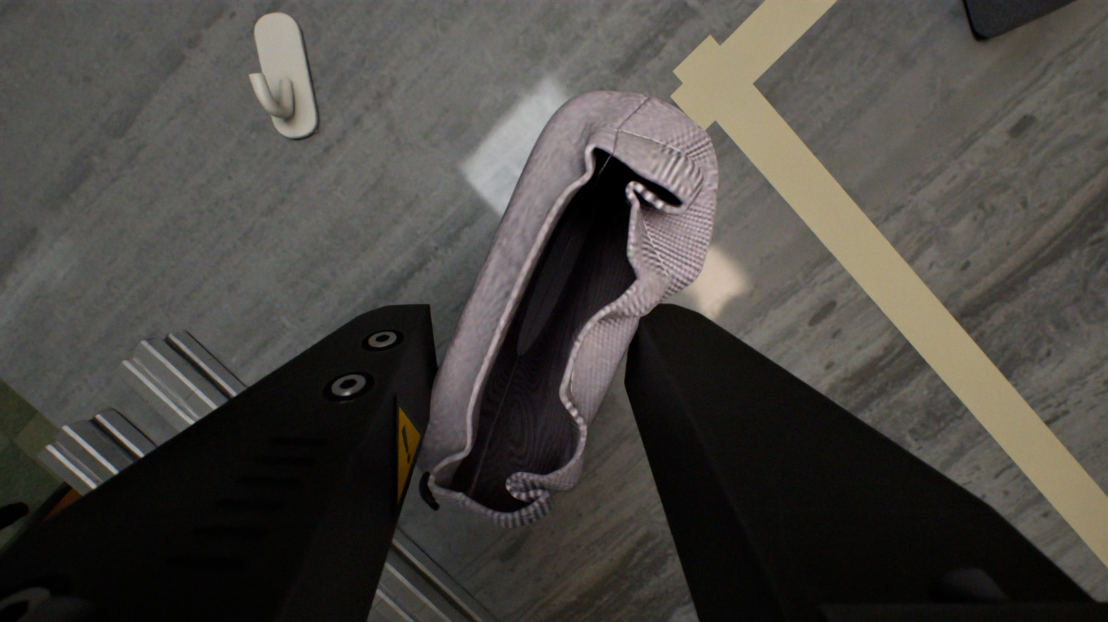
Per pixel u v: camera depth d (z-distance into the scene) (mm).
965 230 257
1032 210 255
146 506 52
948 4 241
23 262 274
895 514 52
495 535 291
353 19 250
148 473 56
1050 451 274
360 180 262
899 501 54
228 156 262
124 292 275
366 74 254
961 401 271
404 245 267
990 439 274
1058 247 257
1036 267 259
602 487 285
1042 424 271
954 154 251
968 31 243
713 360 81
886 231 258
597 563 292
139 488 54
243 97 257
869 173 254
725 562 54
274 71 249
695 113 252
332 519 52
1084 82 245
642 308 81
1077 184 252
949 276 261
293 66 249
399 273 269
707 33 246
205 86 257
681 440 70
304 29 251
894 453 61
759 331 268
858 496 54
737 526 51
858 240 259
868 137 251
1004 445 274
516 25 248
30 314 279
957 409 272
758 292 265
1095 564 283
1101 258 257
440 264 268
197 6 251
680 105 251
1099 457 273
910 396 271
